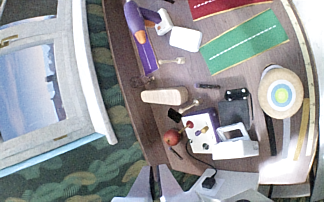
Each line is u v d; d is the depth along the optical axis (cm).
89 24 45.3
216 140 35.1
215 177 39.1
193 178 78.6
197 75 39.7
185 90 42.8
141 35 31.6
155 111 57.6
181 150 53.4
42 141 37.2
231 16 27.3
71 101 50.7
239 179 33.3
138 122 52.9
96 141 43.1
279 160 26.6
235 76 31.9
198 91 41.0
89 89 45.7
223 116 30.7
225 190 31.2
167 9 39.2
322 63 20.6
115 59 49.2
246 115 26.6
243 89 30.7
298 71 19.8
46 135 39.1
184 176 72.7
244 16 25.0
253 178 30.6
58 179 29.3
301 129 21.1
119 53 50.8
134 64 55.5
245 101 26.1
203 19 32.7
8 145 24.2
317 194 20.1
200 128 37.1
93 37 46.6
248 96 28.0
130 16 30.4
